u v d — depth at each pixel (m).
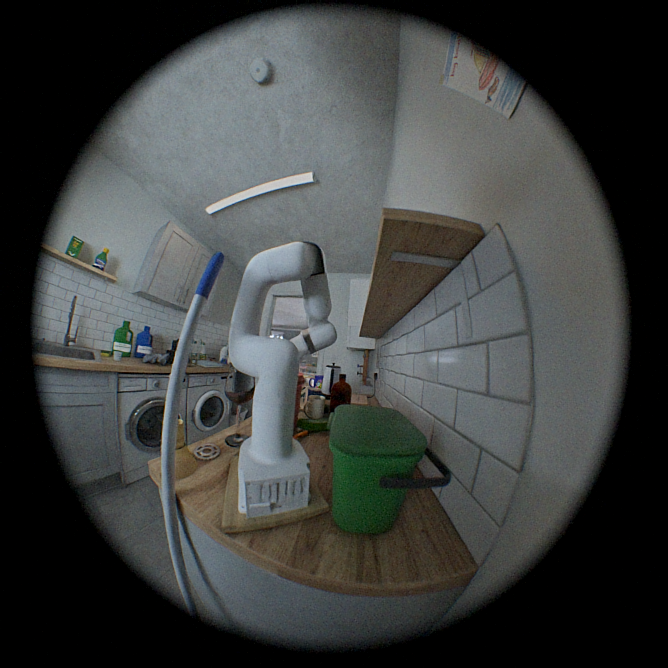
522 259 0.096
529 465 0.057
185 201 0.885
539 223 0.064
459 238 0.175
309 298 0.390
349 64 0.216
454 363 0.236
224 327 2.038
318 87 0.326
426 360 0.359
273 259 0.276
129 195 0.487
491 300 0.150
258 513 0.136
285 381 0.227
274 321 6.208
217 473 0.202
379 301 0.477
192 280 1.194
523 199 0.074
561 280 0.052
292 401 0.239
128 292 0.706
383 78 0.255
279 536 0.119
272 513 0.146
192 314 0.194
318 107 0.424
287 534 0.125
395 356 0.674
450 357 0.251
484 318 0.165
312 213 1.198
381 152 0.637
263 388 0.217
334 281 2.175
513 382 0.105
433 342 0.329
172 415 0.147
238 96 0.305
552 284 0.063
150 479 0.467
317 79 0.288
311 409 0.598
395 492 0.141
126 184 0.420
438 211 0.280
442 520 0.129
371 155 0.668
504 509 0.057
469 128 0.104
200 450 0.240
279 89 0.319
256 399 0.218
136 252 0.718
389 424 0.220
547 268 0.066
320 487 0.235
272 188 0.906
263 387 0.217
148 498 0.339
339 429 0.199
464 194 0.177
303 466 0.199
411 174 0.401
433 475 0.216
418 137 0.279
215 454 0.249
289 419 0.229
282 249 0.271
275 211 1.173
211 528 0.098
